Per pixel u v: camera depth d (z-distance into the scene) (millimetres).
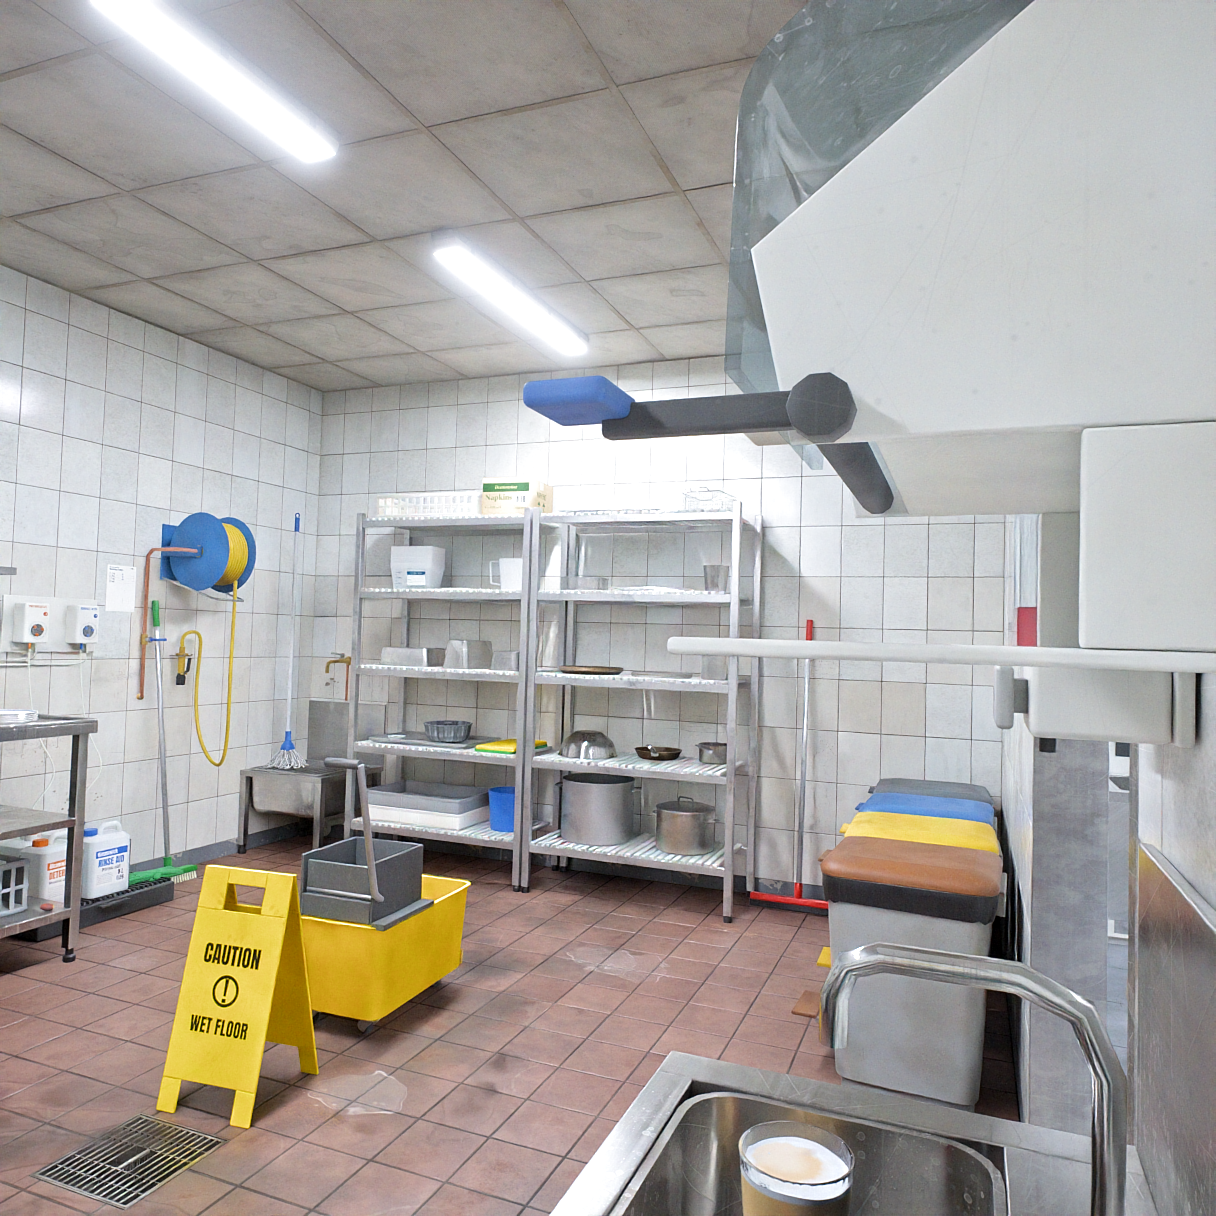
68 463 4070
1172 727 615
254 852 5064
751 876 4459
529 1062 2667
